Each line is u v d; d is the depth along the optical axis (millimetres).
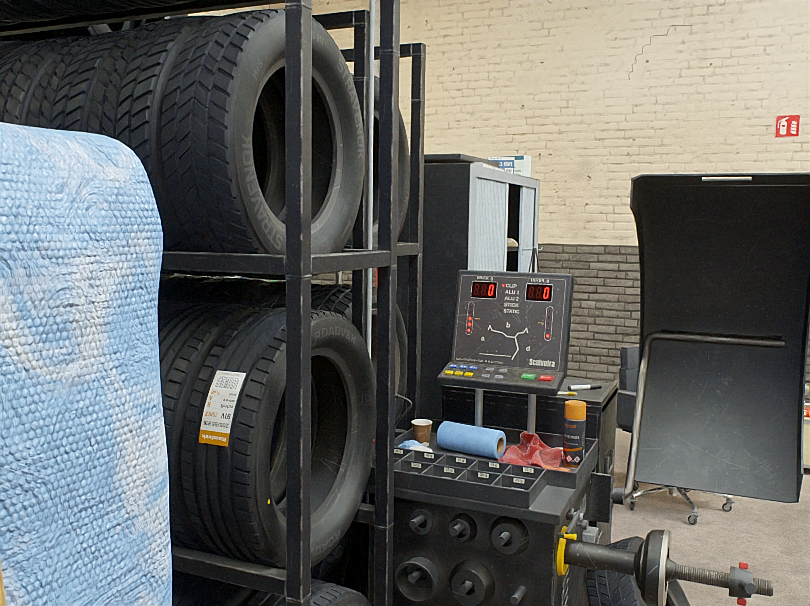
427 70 6398
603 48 5821
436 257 3245
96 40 1804
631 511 4282
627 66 5762
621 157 5839
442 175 3202
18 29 2413
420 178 2715
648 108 5730
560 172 6033
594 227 5966
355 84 2293
